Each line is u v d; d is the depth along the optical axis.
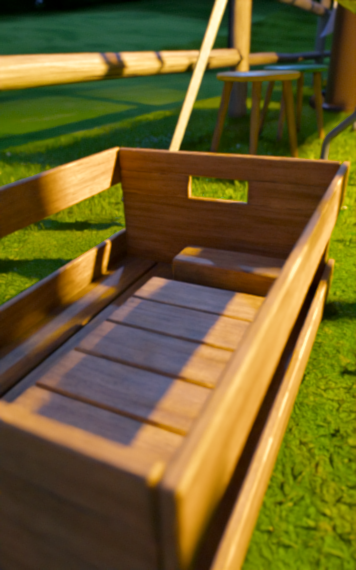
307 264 0.386
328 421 0.485
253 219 0.725
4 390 0.532
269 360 0.291
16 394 0.522
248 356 0.234
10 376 0.553
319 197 0.664
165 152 0.742
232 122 2.450
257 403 0.278
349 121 1.242
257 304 0.542
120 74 1.545
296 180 0.668
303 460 0.440
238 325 0.501
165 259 0.838
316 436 0.467
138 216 0.821
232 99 2.764
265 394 0.509
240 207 0.726
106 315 0.677
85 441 0.184
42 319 0.672
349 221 1.050
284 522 0.383
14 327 0.623
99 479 0.181
